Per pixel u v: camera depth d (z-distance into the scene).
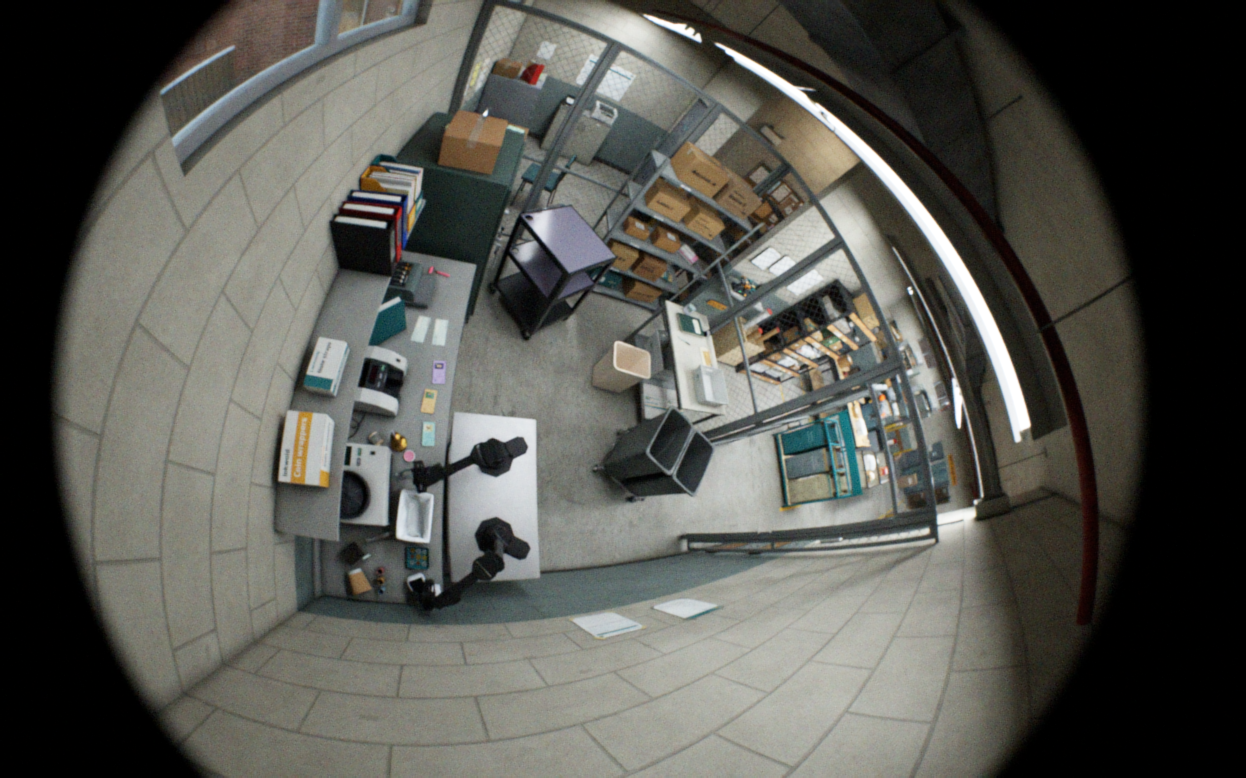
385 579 1.164
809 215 2.293
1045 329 0.196
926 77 0.253
